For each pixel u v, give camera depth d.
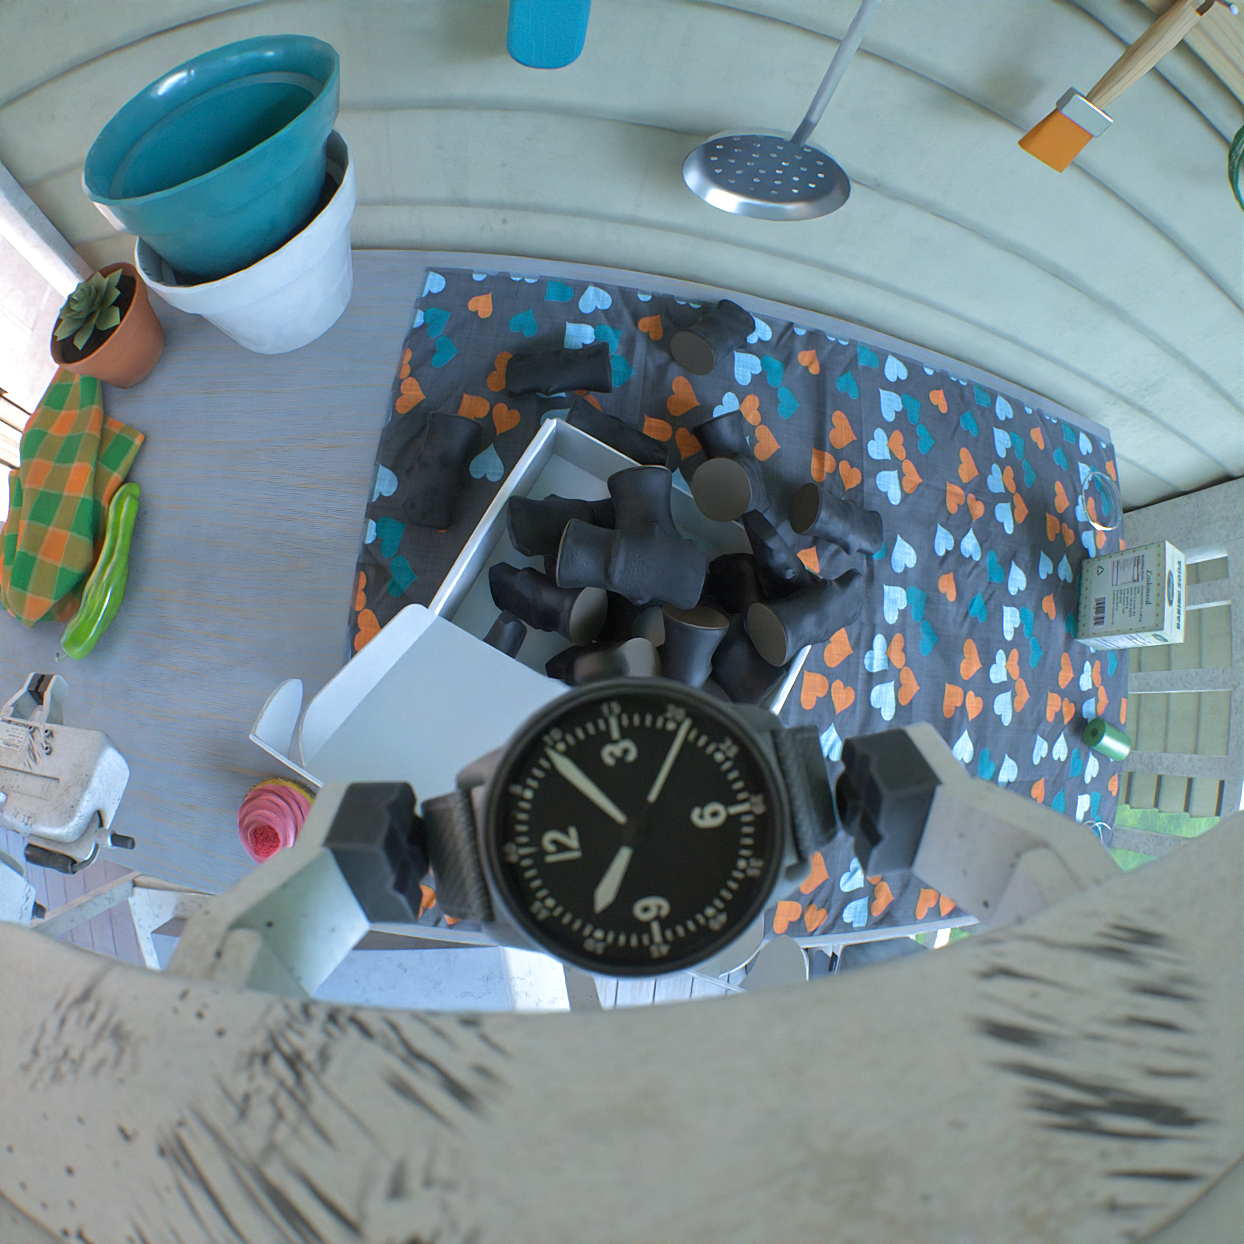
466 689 0.323
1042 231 0.331
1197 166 0.188
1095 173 0.246
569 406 0.449
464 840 0.083
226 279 0.229
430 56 0.253
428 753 0.275
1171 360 0.422
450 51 0.251
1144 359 0.440
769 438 0.473
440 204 0.406
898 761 0.084
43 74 0.129
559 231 0.457
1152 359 0.434
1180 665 1.177
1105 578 0.484
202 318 0.407
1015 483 0.516
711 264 0.486
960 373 0.519
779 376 0.481
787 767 0.086
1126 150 0.213
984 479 0.508
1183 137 0.174
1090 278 0.358
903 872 0.460
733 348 0.457
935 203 0.342
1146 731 1.274
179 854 0.369
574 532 0.337
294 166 0.194
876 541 0.463
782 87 0.273
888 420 0.495
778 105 0.288
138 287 0.318
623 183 0.387
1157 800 1.190
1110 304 0.376
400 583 0.418
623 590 0.345
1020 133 0.252
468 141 0.343
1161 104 0.160
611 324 0.461
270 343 0.324
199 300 0.236
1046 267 0.367
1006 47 0.183
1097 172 0.244
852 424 0.488
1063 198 0.291
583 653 0.382
